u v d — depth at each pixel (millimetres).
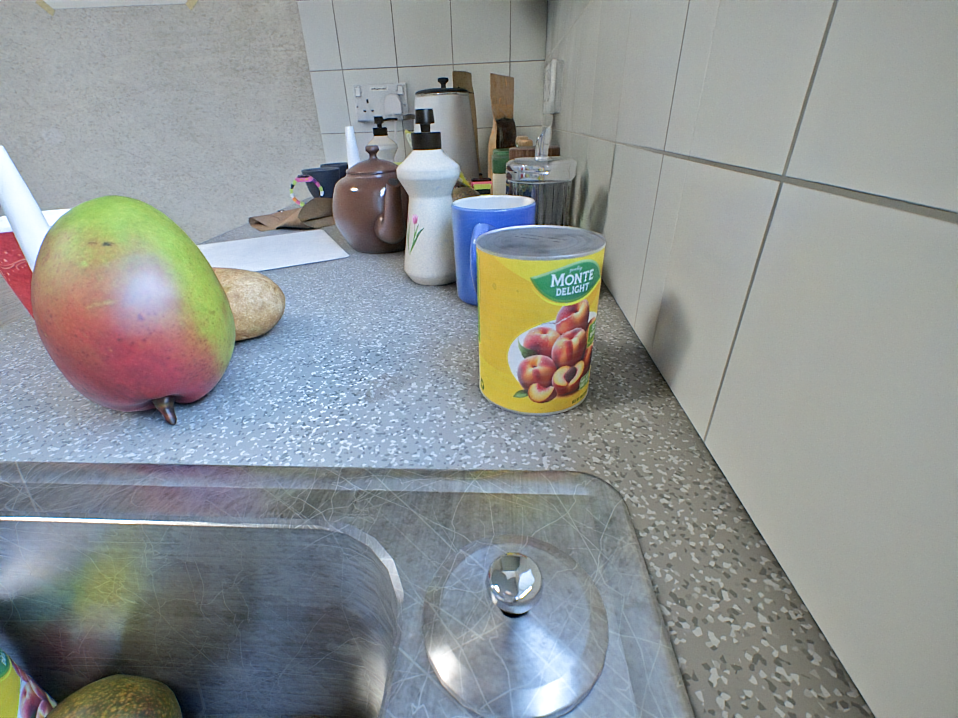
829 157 153
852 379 142
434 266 480
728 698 140
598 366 327
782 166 178
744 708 138
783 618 162
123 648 260
